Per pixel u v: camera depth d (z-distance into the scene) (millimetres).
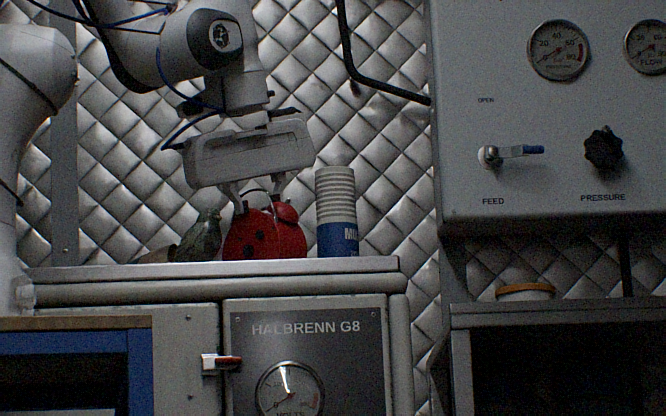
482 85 3030
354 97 3144
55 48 2203
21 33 2207
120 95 3129
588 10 3070
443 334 2762
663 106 3033
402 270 3071
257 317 2502
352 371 2488
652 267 3088
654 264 3089
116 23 2606
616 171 3002
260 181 3101
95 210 3077
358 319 2506
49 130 3109
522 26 3059
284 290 2515
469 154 3000
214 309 2502
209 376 2479
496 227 3030
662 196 2994
